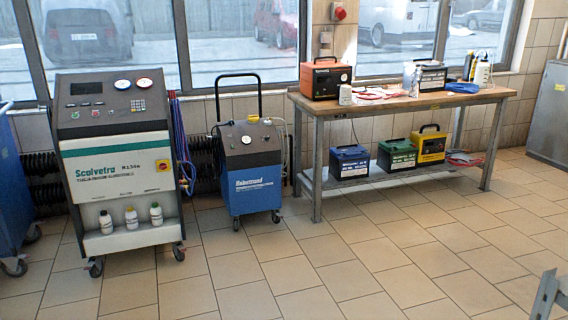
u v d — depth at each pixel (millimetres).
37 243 2505
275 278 2185
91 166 1951
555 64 3411
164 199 2241
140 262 2322
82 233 2104
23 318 1923
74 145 1890
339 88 2562
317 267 2273
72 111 1947
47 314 1946
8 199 2112
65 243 2503
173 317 1924
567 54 3617
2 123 2173
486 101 2816
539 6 3500
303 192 3135
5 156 2150
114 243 2140
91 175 1968
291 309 1970
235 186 2489
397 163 2903
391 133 3494
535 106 3933
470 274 2209
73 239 2544
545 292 768
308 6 2915
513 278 2176
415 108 2642
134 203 2193
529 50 3645
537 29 3585
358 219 2755
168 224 2224
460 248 2435
